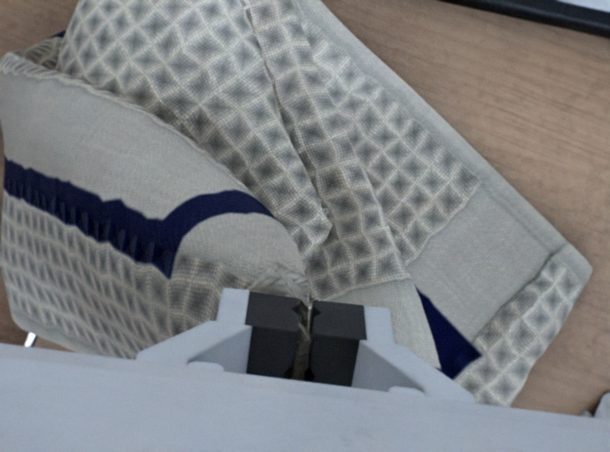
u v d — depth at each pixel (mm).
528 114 355
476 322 350
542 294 348
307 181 322
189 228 223
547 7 343
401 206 351
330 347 175
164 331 233
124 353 280
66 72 338
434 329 352
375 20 351
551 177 356
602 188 358
